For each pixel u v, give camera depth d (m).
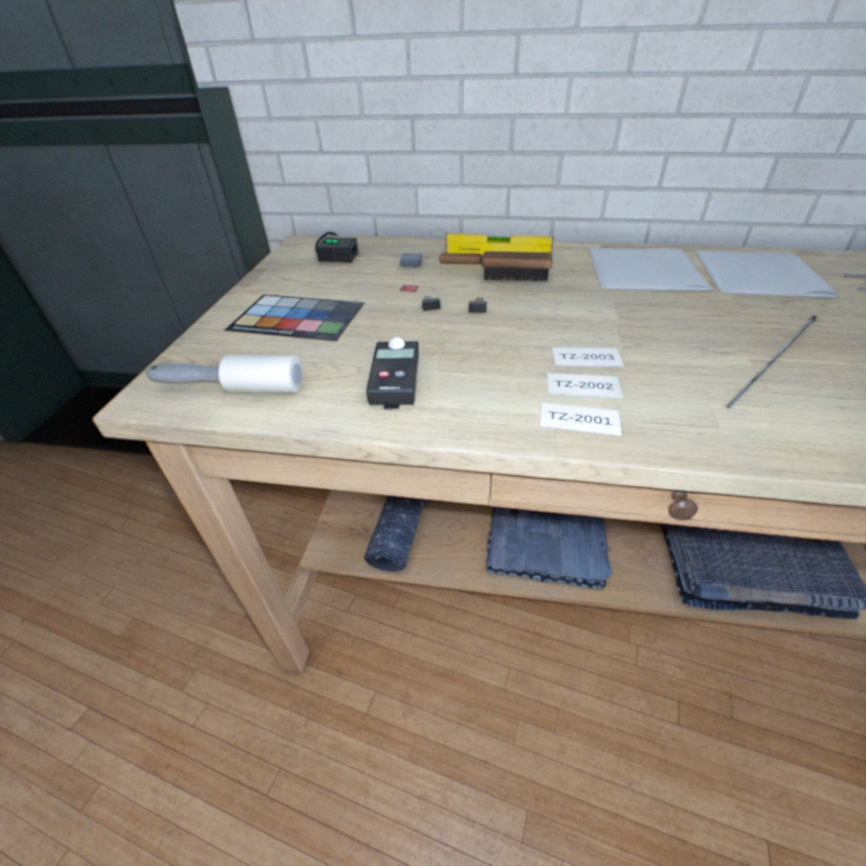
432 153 1.041
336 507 1.427
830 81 0.857
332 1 0.895
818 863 0.947
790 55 0.843
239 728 1.168
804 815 1.005
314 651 1.306
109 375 2.231
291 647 1.177
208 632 1.355
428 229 1.152
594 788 1.056
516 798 1.047
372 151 1.057
